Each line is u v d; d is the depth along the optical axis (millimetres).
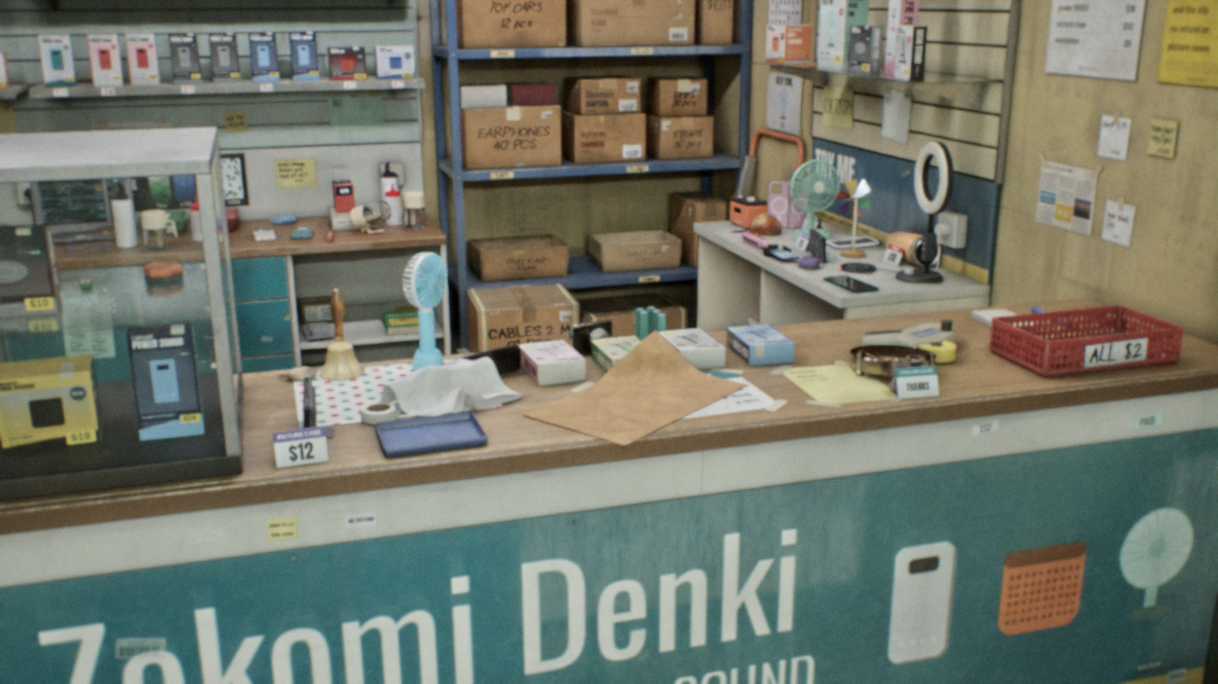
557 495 1812
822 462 1938
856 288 2926
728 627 1971
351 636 1772
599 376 2100
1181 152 2343
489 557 1802
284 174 4344
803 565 1980
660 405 1945
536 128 4230
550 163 4282
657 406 1940
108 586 1640
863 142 3537
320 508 1705
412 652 1810
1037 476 2073
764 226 3605
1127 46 2455
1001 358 2192
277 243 3936
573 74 4567
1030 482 2072
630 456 1807
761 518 1927
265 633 1730
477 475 1741
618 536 1858
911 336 2224
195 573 1672
